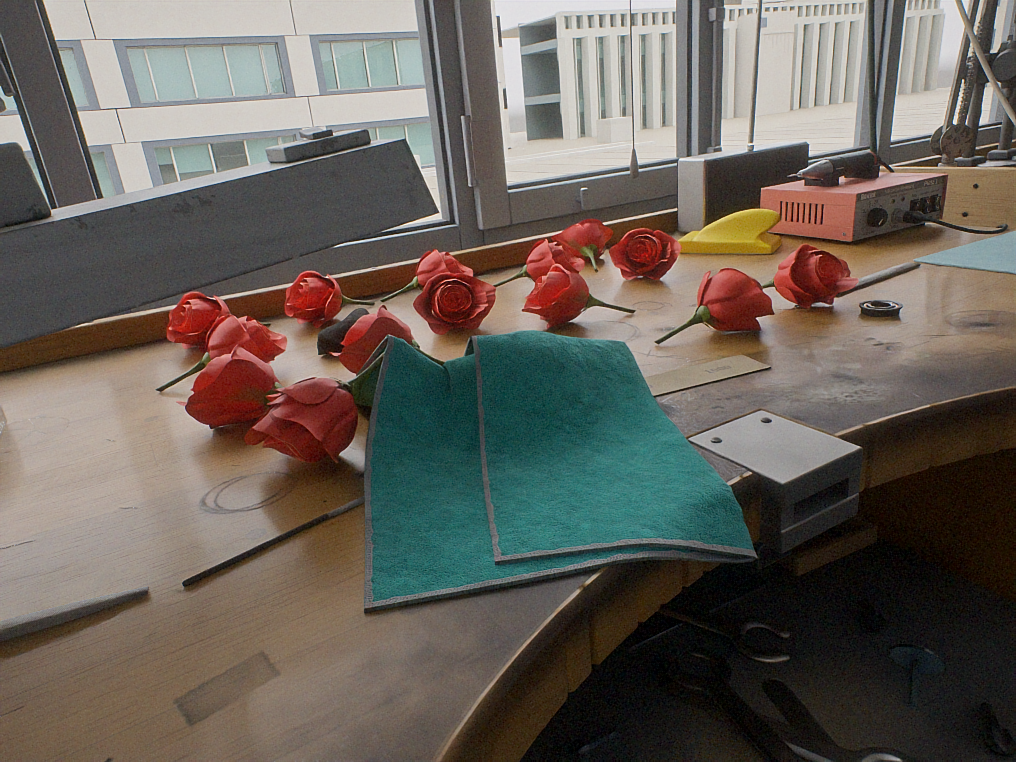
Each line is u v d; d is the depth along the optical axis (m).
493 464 0.426
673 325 0.667
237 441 0.507
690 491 0.376
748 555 0.351
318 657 0.293
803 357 0.558
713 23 1.329
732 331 0.635
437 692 0.269
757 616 0.635
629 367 0.490
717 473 0.392
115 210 0.390
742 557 0.355
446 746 0.246
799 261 0.661
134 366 0.703
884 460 0.452
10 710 0.284
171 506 0.426
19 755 0.262
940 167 1.171
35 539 0.405
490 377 0.460
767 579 0.681
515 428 0.447
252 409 0.522
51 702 0.285
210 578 0.353
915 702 0.530
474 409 0.462
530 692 0.288
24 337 0.360
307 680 0.281
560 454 0.429
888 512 0.712
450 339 0.691
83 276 0.377
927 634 0.600
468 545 0.353
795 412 0.467
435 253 0.838
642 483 0.389
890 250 0.865
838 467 0.407
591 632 0.327
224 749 0.254
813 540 0.691
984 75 1.283
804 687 0.556
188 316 0.709
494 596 0.318
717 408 0.484
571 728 0.541
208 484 0.448
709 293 0.615
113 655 0.307
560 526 0.357
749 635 0.615
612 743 0.525
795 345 0.586
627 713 0.549
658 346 0.615
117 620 0.329
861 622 0.618
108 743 0.263
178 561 0.370
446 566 0.338
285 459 0.472
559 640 0.300
